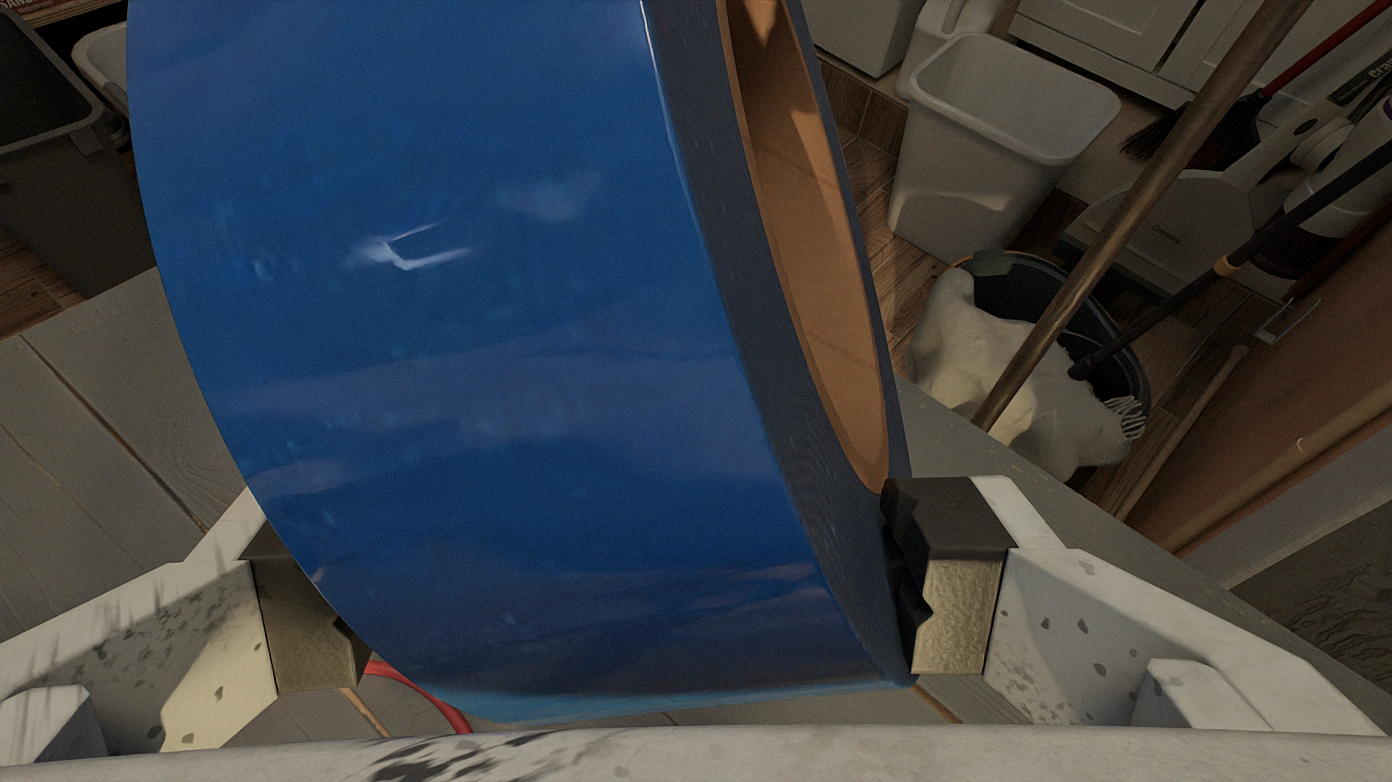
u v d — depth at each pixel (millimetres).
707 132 68
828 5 2014
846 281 156
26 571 497
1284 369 1325
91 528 512
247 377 73
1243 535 871
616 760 54
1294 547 745
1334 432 822
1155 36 1912
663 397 64
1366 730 68
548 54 61
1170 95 1960
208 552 87
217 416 75
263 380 73
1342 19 1702
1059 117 1754
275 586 88
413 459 72
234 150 71
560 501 70
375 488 74
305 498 76
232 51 72
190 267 73
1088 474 1471
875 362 147
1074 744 56
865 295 158
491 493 71
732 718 468
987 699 483
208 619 83
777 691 91
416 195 65
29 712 67
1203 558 933
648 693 91
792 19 145
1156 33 1908
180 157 73
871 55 2010
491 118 63
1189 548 1019
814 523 71
